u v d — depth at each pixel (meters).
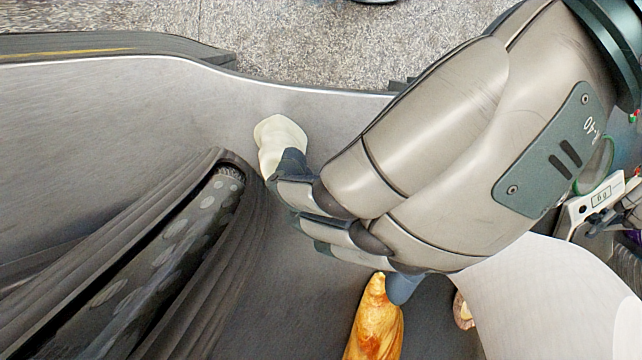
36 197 0.176
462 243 0.067
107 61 0.186
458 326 0.312
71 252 0.139
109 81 0.185
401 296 0.094
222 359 0.207
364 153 0.069
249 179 0.195
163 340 0.105
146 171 0.189
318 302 0.235
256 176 0.220
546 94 0.078
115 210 0.184
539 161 0.075
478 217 0.069
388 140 0.070
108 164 0.183
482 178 0.071
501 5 1.577
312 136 0.283
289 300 0.224
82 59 0.183
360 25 1.225
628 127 0.564
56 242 0.178
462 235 0.067
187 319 0.109
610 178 0.496
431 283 0.301
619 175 0.507
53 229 0.177
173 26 0.783
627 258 0.474
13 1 0.670
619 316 0.153
